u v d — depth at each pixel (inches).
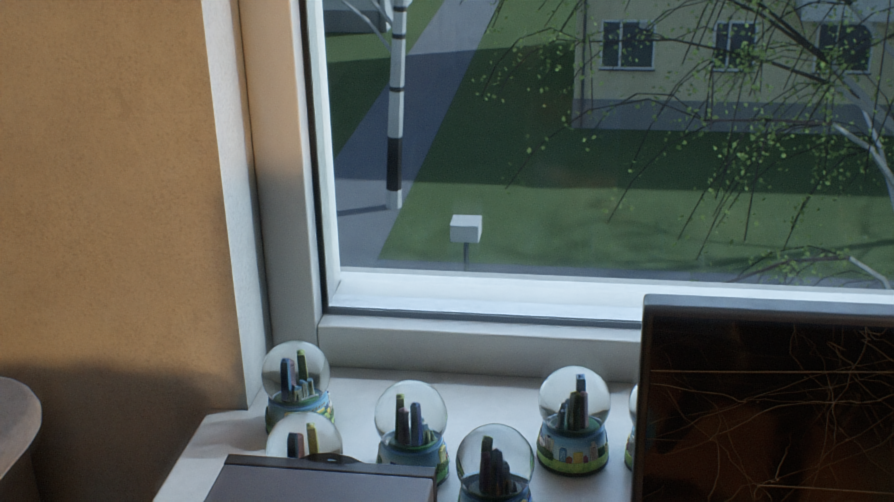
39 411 30.76
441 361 44.54
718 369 23.64
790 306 23.08
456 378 44.33
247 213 41.48
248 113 41.08
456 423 41.34
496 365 44.25
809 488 24.60
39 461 45.23
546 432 38.30
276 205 42.56
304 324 44.71
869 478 24.27
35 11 36.77
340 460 30.35
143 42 36.70
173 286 40.66
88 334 42.14
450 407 42.37
